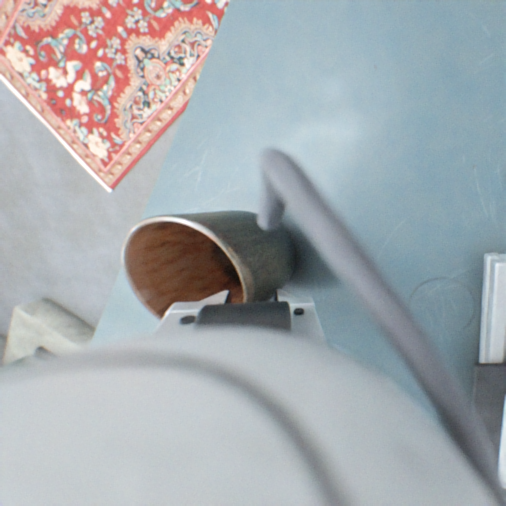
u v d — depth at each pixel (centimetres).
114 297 25.0
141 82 109.3
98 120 117.1
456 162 17.3
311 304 14.0
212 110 17.9
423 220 19.0
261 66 16.6
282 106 17.3
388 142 17.4
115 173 125.3
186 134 18.7
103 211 134.6
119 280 24.1
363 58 15.8
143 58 105.9
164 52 104.3
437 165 17.5
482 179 17.5
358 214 19.4
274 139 18.1
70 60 109.3
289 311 10.5
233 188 19.7
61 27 105.2
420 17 14.8
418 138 17.1
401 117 16.8
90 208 134.8
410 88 16.1
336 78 16.4
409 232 19.4
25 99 117.4
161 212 21.1
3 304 167.4
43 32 106.6
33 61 111.1
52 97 115.7
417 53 15.5
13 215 141.8
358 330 23.1
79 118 117.7
